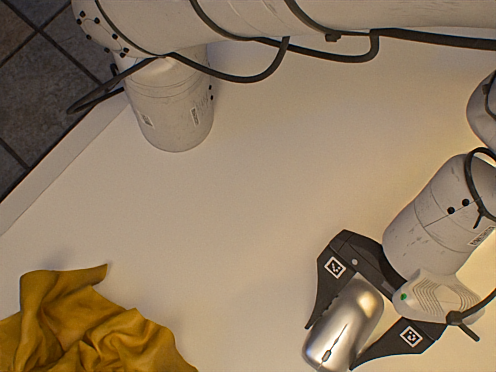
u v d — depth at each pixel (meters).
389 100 0.836
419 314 0.560
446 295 0.572
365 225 0.789
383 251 0.643
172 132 0.754
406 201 0.797
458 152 0.816
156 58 0.593
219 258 0.777
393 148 0.817
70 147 0.822
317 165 0.811
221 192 0.801
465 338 0.748
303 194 0.800
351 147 0.818
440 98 0.837
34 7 1.814
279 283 0.768
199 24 0.431
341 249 0.661
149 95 0.665
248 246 0.781
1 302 0.761
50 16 1.805
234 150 0.817
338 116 0.830
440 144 0.819
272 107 0.833
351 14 0.324
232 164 0.811
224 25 0.410
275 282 0.769
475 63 0.853
